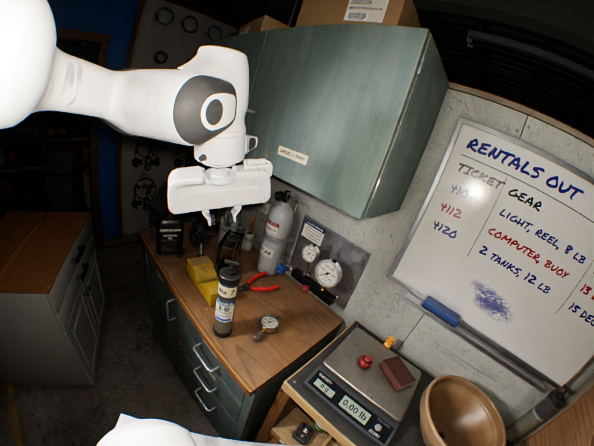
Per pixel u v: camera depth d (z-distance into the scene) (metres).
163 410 1.066
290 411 0.780
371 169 0.470
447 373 0.683
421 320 0.730
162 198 1.829
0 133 1.518
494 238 0.544
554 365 0.439
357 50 0.430
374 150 0.458
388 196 0.578
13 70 0.058
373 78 0.425
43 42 0.069
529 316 0.494
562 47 1.057
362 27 0.408
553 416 0.410
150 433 0.139
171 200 0.377
